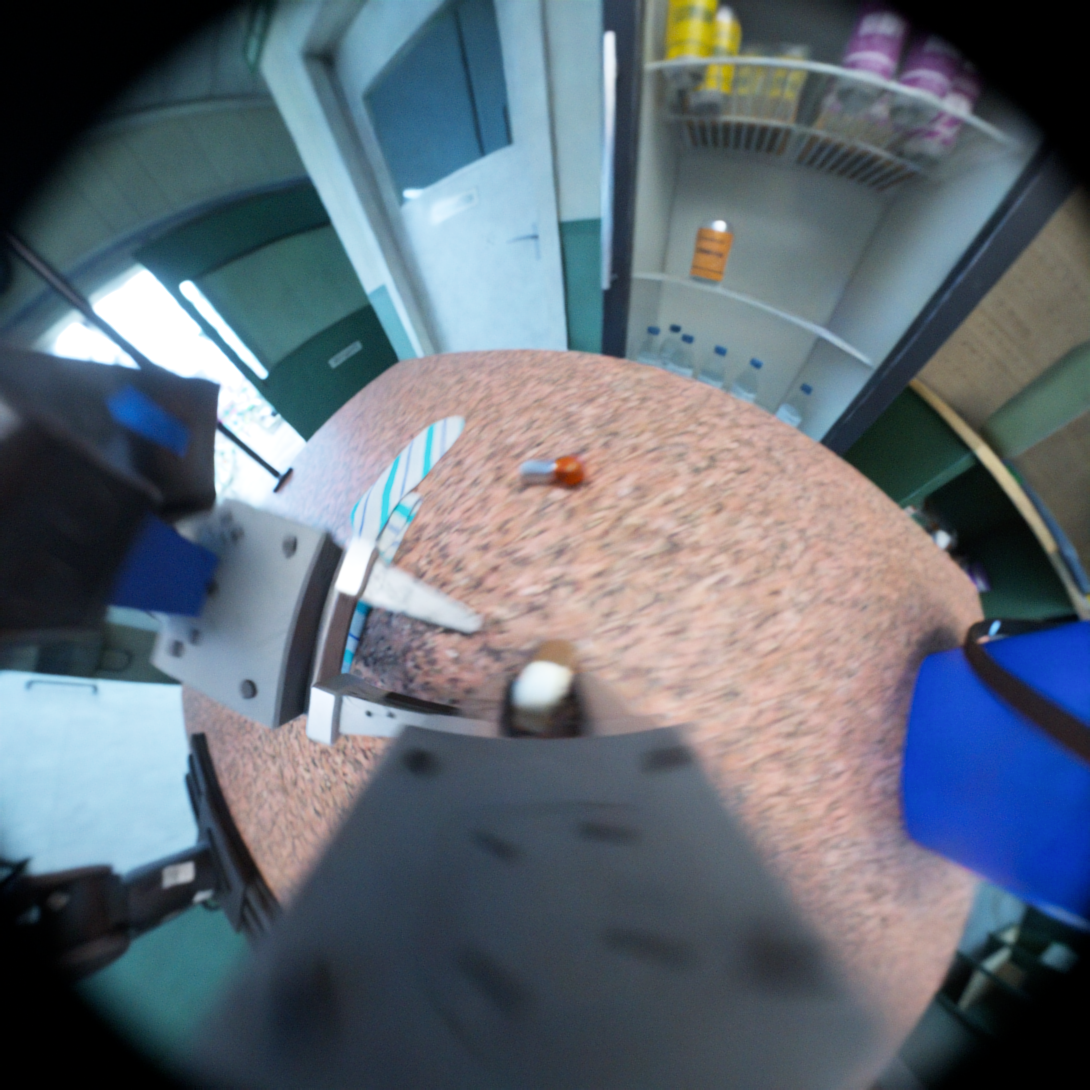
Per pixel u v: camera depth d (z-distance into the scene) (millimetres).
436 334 991
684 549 145
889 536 129
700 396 216
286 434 2453
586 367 248
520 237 396
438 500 175
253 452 184
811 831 54
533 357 274
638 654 124
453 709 85
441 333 979
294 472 254
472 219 350
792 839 55
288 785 82
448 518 167
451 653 130
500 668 126
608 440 186
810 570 129
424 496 179
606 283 230
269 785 77
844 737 76
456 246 466
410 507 168
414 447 206
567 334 746
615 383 227
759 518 149
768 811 71
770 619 121
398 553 160
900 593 104
